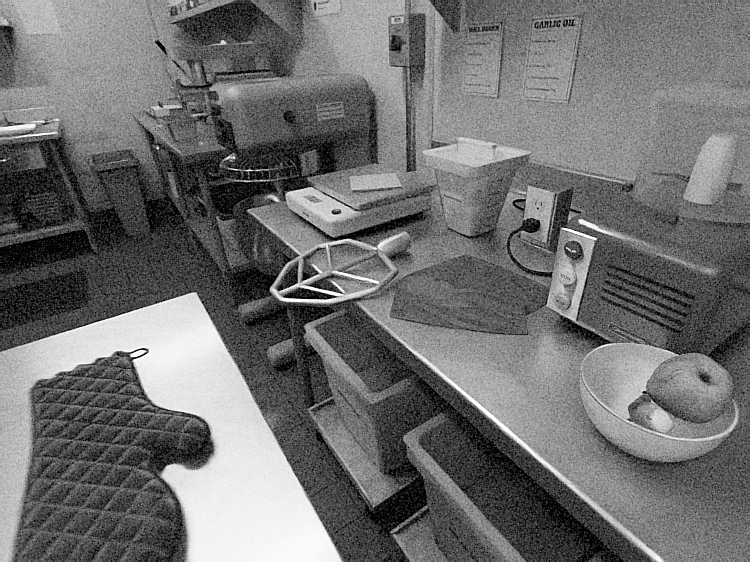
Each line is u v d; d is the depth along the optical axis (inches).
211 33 134.85
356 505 53.37
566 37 40.23
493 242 38.01
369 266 34.99
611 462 18.10
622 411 20.11
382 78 66.78
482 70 49.68
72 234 139.80
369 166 50.50
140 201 132.46
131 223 134.03
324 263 35.84
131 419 19.17
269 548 15.06
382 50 64.62
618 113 38.63
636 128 37.73
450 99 55.79
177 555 14.99
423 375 24.90
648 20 34.46
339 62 76.01
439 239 39.10
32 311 97.32
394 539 44.25
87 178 138.53
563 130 43.68
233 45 86.39
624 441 17.19
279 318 91.01
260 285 104.07
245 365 77.97
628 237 21.23
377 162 75.60
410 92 60.43
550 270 33.05
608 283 22.56
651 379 18.37
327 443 56.25
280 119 61.32
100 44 127.11
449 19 49.20
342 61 75.07
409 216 44.57
